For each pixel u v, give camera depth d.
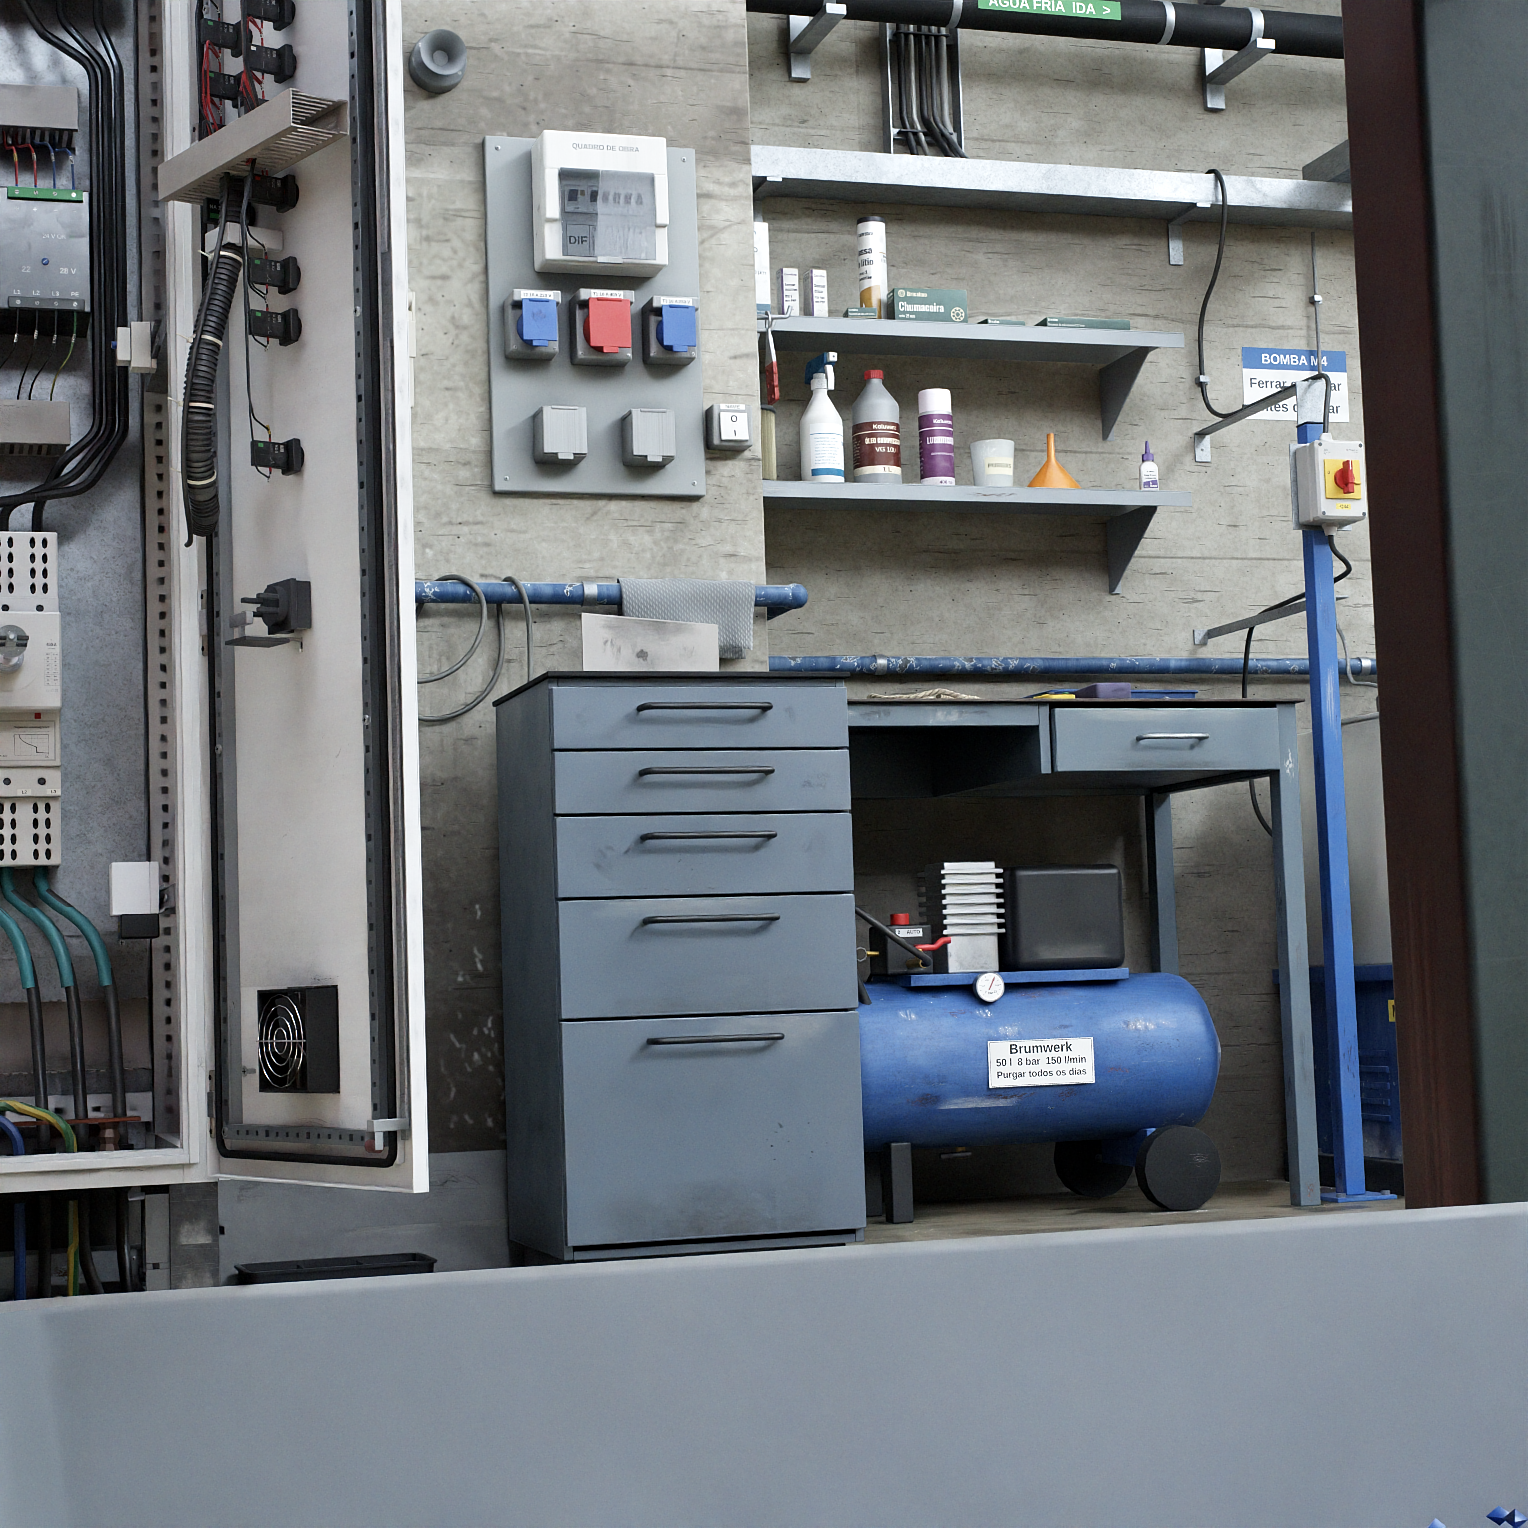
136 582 3.776
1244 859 5.374
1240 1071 5.330
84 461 3.649
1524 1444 0.514
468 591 4.028
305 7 3.188
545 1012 3.678
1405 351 0.710
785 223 5.202
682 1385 0.469
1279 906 4.758
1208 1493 0.493
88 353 3.784
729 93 4.280
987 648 5.249
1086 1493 0.486
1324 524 4.868
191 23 3.400
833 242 5.229
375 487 2.995
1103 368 5.353
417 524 4.066
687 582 4.134
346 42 3.107
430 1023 4.004
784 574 5.137
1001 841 5.221
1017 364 5.323
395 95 2.999
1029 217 5.359
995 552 5.272
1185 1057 4.761
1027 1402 0.486
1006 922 4.773
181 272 3.393
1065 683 5.292
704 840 3.678
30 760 3.574
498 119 4.162
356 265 3.039
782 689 3.731
